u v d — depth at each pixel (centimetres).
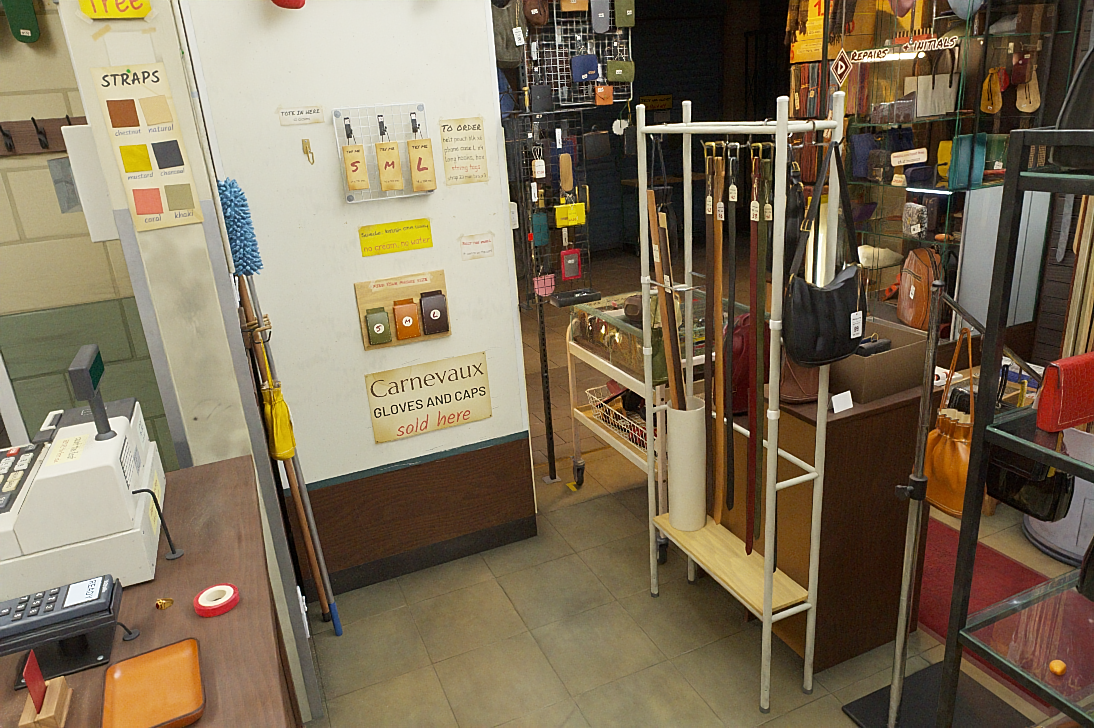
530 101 298.6
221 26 211.5
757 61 859.4
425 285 254.5
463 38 238.4
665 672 226.2
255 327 217.3
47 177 240.0
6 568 118.7
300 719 189.7
